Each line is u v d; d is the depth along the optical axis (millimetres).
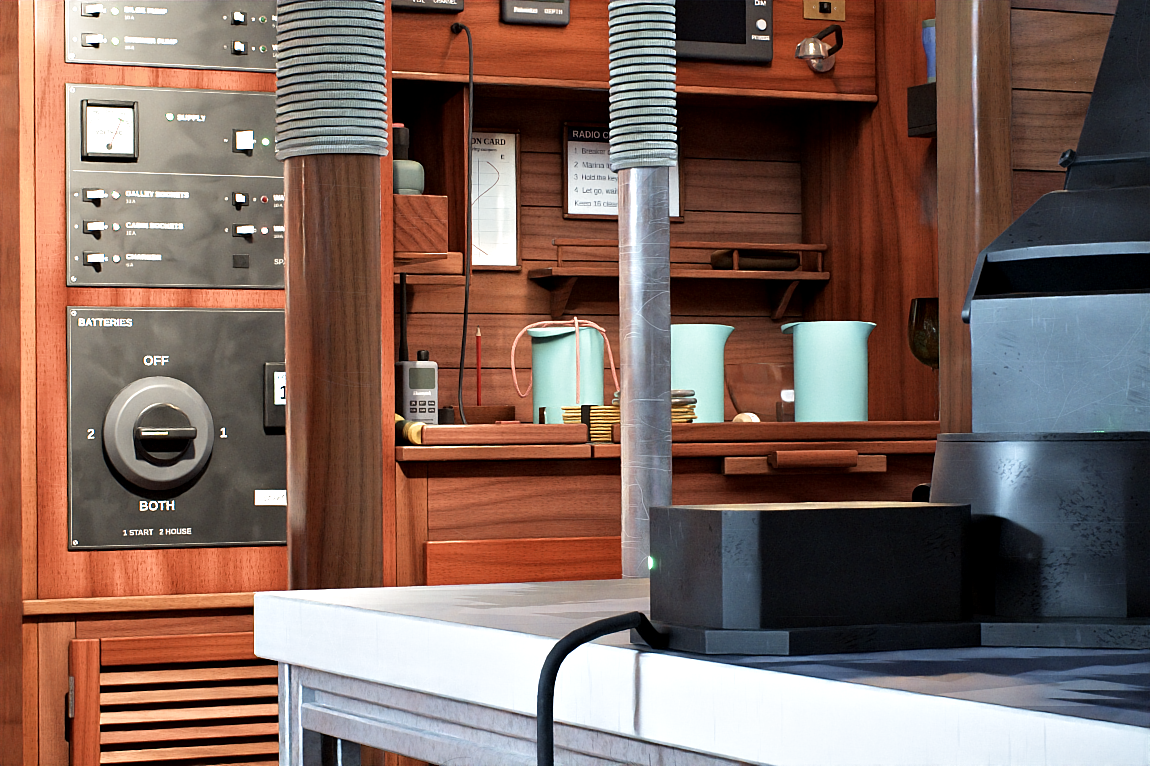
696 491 3919
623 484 2063
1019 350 1154
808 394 4074
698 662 1020
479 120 4459
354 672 1342
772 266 4602
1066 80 3026
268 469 3646
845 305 4573
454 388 4432
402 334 3967
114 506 3557
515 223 4476
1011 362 1156
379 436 2678
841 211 4585
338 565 2642
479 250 4449
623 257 2063
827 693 935
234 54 3636
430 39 4152
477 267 4442
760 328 4672
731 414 4645
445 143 4262
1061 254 1165
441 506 3753
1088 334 1136
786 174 4699
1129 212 1156
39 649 3515
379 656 1312
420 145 4356
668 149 2061
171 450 3554
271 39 3658
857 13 4470
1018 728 833
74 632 3535
